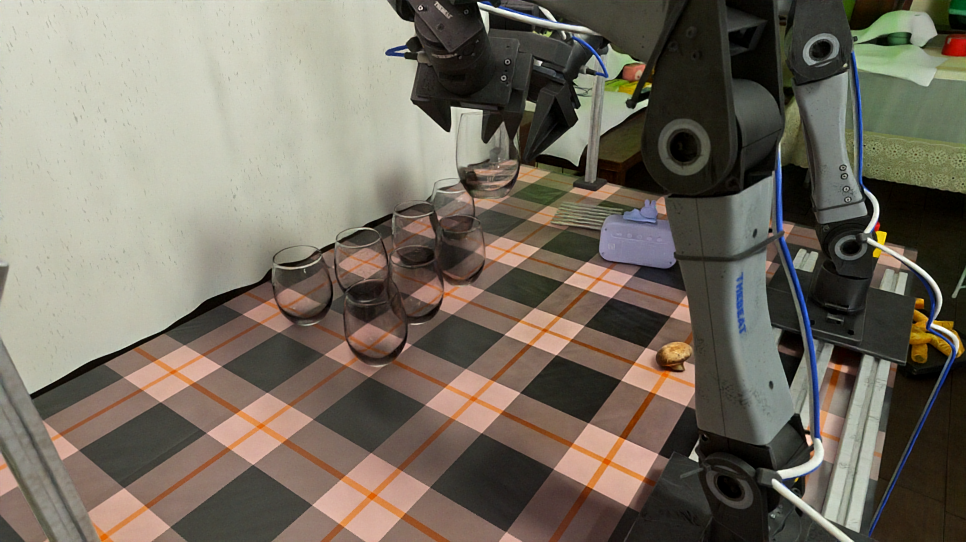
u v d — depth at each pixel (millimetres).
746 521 468
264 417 756
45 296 787
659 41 378
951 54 3404
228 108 929
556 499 644
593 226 1217
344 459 695
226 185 947
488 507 636
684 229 429
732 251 412
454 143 1384
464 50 556
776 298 920
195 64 855
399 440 720
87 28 746
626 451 702
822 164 785
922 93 3165
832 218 813
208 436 729
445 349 874
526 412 759
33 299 775
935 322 2323
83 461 698
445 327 923
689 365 839
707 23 356
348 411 764
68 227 777
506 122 687
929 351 2238
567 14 438
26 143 716
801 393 750
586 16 424
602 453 700
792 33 718
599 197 1364
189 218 930
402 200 1298
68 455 706
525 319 940
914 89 3176
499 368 836
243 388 804
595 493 651
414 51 585
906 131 3269
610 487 657
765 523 460
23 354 780
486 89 632
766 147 409
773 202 452
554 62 723
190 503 645
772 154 420
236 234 988
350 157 1156
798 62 729
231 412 764
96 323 845
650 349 871
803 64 729
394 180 1265
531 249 1145
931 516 1669
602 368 834
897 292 944
